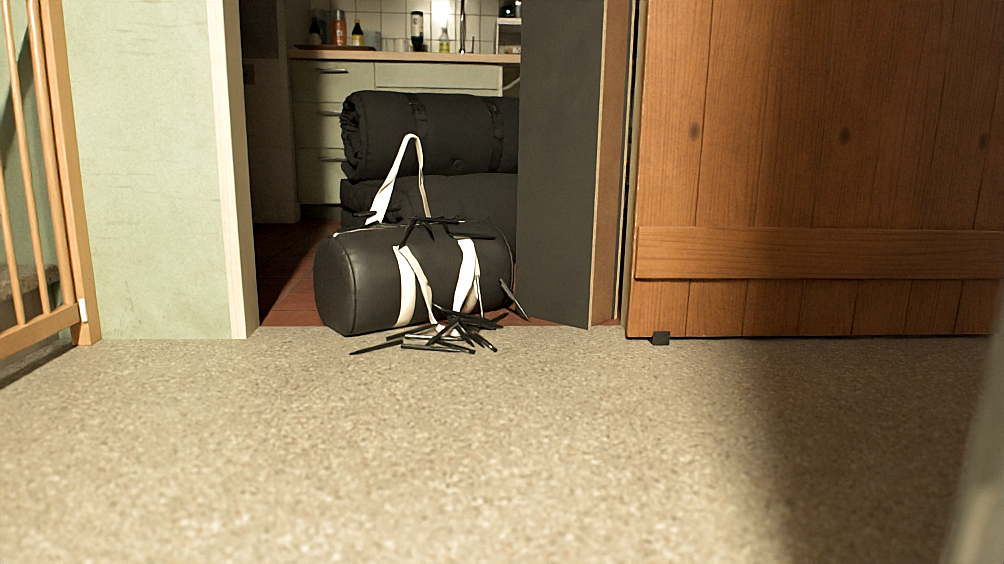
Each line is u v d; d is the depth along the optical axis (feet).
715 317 4.935
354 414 3.561
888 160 4.736
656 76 4.468
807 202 4.768
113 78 4.320
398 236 5.057
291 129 10.899
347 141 9.299
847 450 3.223
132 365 4.220
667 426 3.481
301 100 10.836
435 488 2.825
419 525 2.550
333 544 2.414
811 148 4.672
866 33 4.499
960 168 4.793
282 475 2.900
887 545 2.443
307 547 2.392
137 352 4.474
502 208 7.361
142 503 2.639
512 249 7.591
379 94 8.593
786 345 4.910
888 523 2.589
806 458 3.138
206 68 4.352
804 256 4.807
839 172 4.731
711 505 2.722
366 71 10.802
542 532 2.519
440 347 4.626
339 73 10.777
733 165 4.660
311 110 10.887
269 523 2.534
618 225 5.363
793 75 4.534
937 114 4.680
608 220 5.251
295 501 2.695
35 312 4.437
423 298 5.051
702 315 4.923
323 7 12.210
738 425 3.503
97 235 4.564
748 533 2.524
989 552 0.894
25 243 4.537
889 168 4.752
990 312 5.108
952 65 4.598
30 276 4.264
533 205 5.349
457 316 5.093
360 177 8.766
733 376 4.241
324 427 3.393
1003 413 1.025
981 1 4.500
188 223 4.593
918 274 4.914
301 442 3.219
